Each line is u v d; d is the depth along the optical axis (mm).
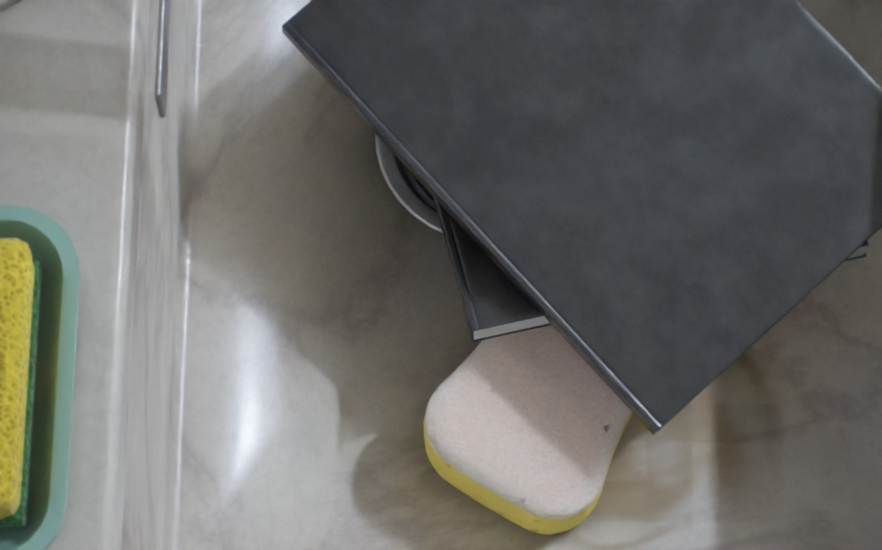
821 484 1089
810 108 1056
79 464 890
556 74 1055
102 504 886
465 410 1054
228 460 1086
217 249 1114
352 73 1051
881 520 1085
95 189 920
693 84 1056
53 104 929
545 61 1056
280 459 1086
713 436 1093
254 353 1100
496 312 1042
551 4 1061
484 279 1051
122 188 921
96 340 903
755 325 1035
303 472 1085
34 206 918
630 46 1059
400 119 1048
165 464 1070
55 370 879
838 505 1086
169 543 1073
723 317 1035
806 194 1048
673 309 1035
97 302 908
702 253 1040
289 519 1079
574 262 1037
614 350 1030
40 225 892
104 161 923
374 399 1095
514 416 1054
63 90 931
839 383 1102
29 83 932
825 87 1058
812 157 1051
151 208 992
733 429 1095
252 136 1130
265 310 1106
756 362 1104
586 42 1058
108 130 927
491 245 1038
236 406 1093
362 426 1092
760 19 1063
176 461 1084
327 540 1077
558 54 1056
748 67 1059
